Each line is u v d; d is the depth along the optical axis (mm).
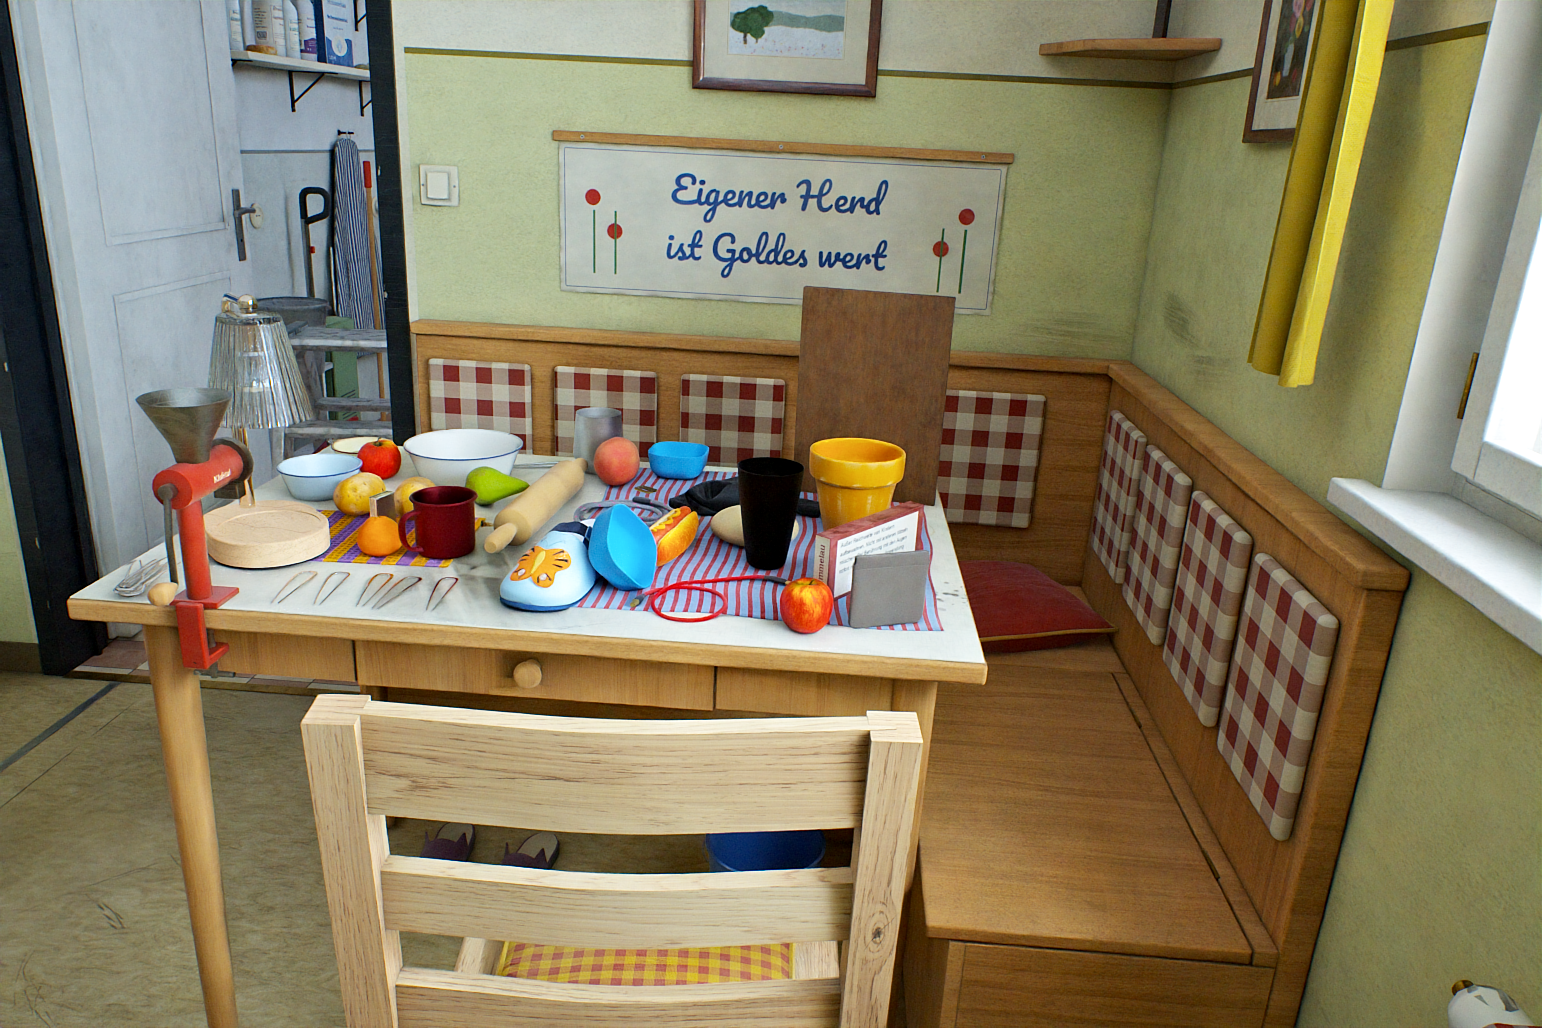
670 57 2162
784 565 1528
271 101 3786
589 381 2312
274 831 2144
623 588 1397
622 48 2162
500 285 2324
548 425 2372
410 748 725
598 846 2148
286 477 1679
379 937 787
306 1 3730
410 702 2164
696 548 1575
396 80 2208
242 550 1409
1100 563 2257
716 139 2192
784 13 2109
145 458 2907
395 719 719
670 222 2257
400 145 2248
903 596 1340
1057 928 1335
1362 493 1208
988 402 2272
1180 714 1715
